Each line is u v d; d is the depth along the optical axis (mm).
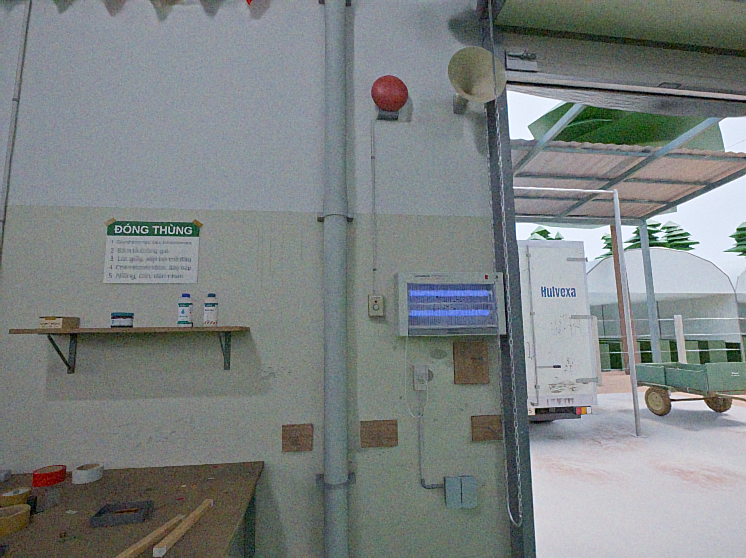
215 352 1824
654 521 2744
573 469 3790
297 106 2039
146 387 1764
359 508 1818
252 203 1940
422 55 2178
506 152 2016
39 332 1517
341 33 1997
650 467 3799
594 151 5609
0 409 1674
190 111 1959
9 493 1331
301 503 1787
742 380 5386
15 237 1773
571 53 2188
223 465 1732
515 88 2607
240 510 1292
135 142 1903
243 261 1897
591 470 3753
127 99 1925
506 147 2020
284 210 1957
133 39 1969
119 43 1957
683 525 2678
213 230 1897
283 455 1804
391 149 2078
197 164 1929
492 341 2012
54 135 1855
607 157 5891
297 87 2053
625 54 2249
